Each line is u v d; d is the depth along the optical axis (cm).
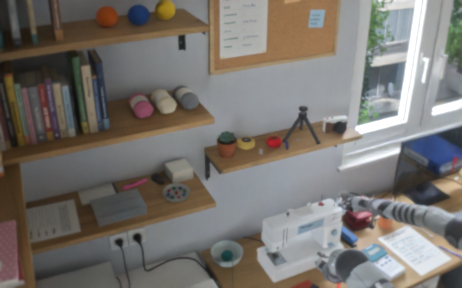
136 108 165.0
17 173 134.9
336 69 223.7
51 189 184.4
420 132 283.4
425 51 254.5
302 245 219.5
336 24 210.9
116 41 146.1
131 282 209.7
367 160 256.6
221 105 203.7
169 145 200.4
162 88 188.4
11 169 136.7
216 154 203.2
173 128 163.0
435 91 271.6
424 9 242.2
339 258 135.9
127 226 171.0
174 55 184.9
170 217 177.9
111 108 174.7
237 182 225.0
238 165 195.6
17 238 109.8
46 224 170.0
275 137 205.7
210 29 185.3
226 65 195.5
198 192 190.4
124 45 174.4
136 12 152.5
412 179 254.7
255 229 243.1
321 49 213.5
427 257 221.9
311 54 212.2
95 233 166.7
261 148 203.5
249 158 200.6
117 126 162.1
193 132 203.1
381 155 261.3
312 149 209.8
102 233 167.5
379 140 269.5
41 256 194.4
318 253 196.9
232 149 198.5
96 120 156.6
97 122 157.4
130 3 169.1
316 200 254.4
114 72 176.9
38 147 148.5
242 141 206.9
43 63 163.8
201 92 196.9
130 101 171.8
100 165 189.9
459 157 267.1
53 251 196.1
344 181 258.2
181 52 185.7
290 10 198.2
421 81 262.6
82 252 202.7
